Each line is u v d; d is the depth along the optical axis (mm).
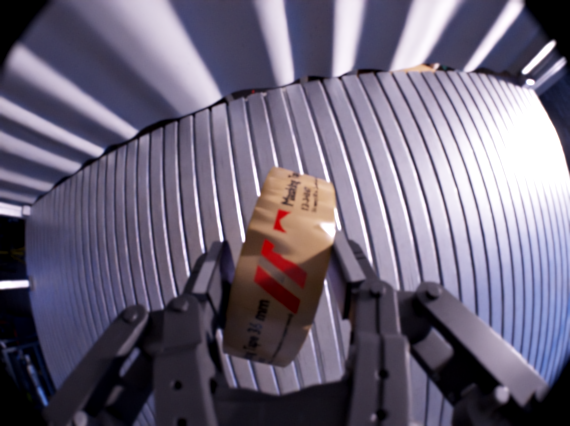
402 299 63
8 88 128
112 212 402
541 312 242
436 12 209
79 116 286
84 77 222
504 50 254
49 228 446
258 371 318
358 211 336
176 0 173
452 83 348
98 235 401
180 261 363
